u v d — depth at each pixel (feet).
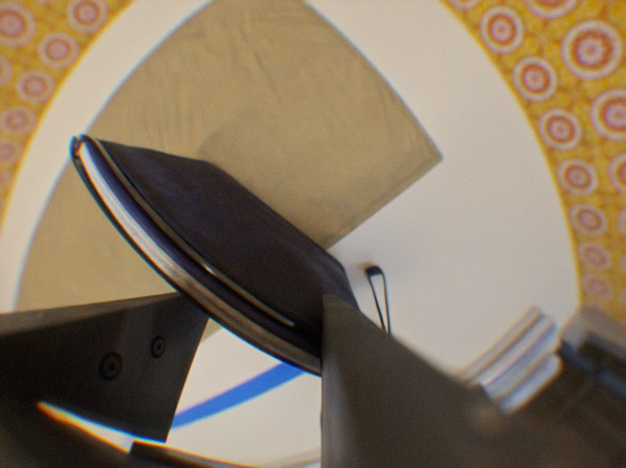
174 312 0.233
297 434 0.866
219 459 0.944
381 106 0.630
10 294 0.820
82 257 0.737
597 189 0.453
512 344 0.709
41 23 0.327
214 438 0.899
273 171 0.671
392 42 0.589
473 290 0.726
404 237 0.699
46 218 0.712
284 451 0.899
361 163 0.662
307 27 0.585
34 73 0.445
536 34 0.354
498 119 0.618
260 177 0.674
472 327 0.753
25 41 0.324
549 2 0.251
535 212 0.670
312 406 0.825
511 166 0.646
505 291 0.726
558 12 0.251
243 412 0.845
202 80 0.621
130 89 0.620
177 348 0.229
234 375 0.804
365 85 0.619
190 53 0.601
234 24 0.582
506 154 0.639
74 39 0.489
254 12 0.573
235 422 0.862
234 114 0.642
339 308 0.229
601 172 0.410
